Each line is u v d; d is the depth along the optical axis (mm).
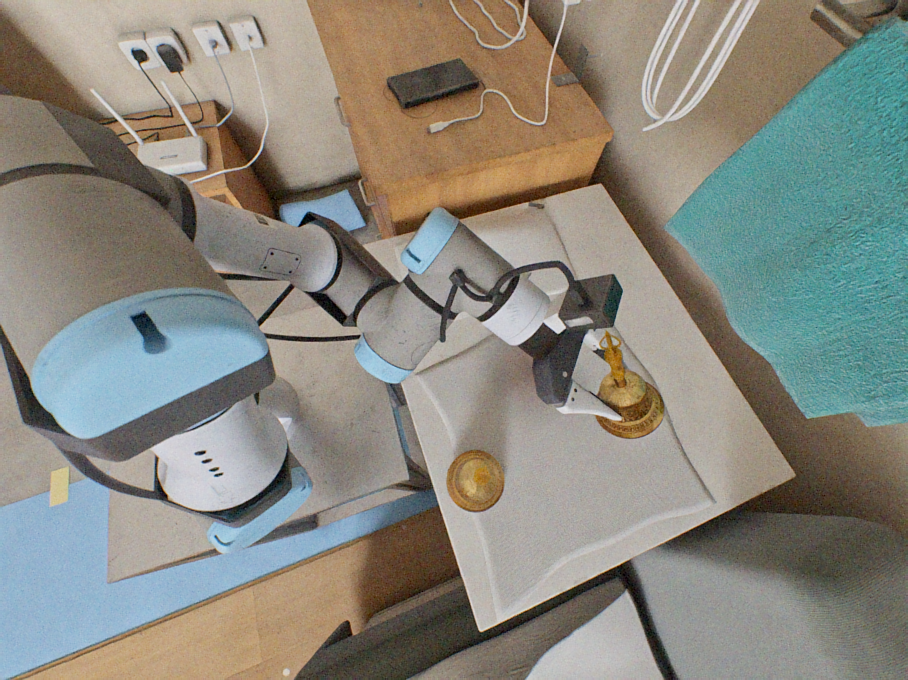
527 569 456
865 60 267
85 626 998
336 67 684
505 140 630
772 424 683
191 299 139
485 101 668
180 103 1189
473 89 680
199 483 260
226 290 161
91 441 135
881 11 299
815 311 344
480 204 715
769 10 489
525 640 670
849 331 329
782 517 486
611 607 647
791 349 384
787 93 500
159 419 151
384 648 678
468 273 311
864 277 304
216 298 149
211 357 148
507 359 566
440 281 312
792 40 476
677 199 728
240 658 985
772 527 469
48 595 1021
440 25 756
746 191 380
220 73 1157
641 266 652
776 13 483
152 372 132
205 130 1150
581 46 669
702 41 585
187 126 1153
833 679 356
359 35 727
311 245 315
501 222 656
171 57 1024
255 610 1029
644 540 477
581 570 459
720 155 617
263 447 286
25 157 149
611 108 819
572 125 655
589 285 305
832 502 620
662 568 619
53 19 930
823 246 320
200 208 223
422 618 712
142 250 143
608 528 479
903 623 340
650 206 801
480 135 632
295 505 357
